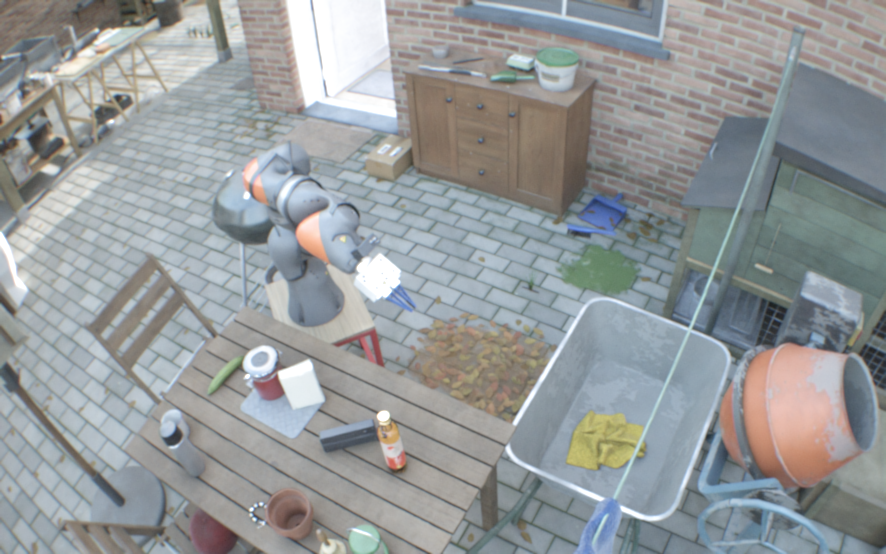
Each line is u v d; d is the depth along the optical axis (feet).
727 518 8.732
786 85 6.078
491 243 11.844
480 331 10.571
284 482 6.327
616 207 12.211
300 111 14.953
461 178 12.584
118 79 17.896
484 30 10.897
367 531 5.484
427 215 12.326
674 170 11.558
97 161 14.450
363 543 5.413
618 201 12.651
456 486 6.344
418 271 11.416
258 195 5.757
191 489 6.240
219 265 11.621
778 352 6.068
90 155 14.704
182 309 10.976
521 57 10.754
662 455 8.018
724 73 9.442
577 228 11.792
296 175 5.655
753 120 9.727
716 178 8.724
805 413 5.580
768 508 5.001
